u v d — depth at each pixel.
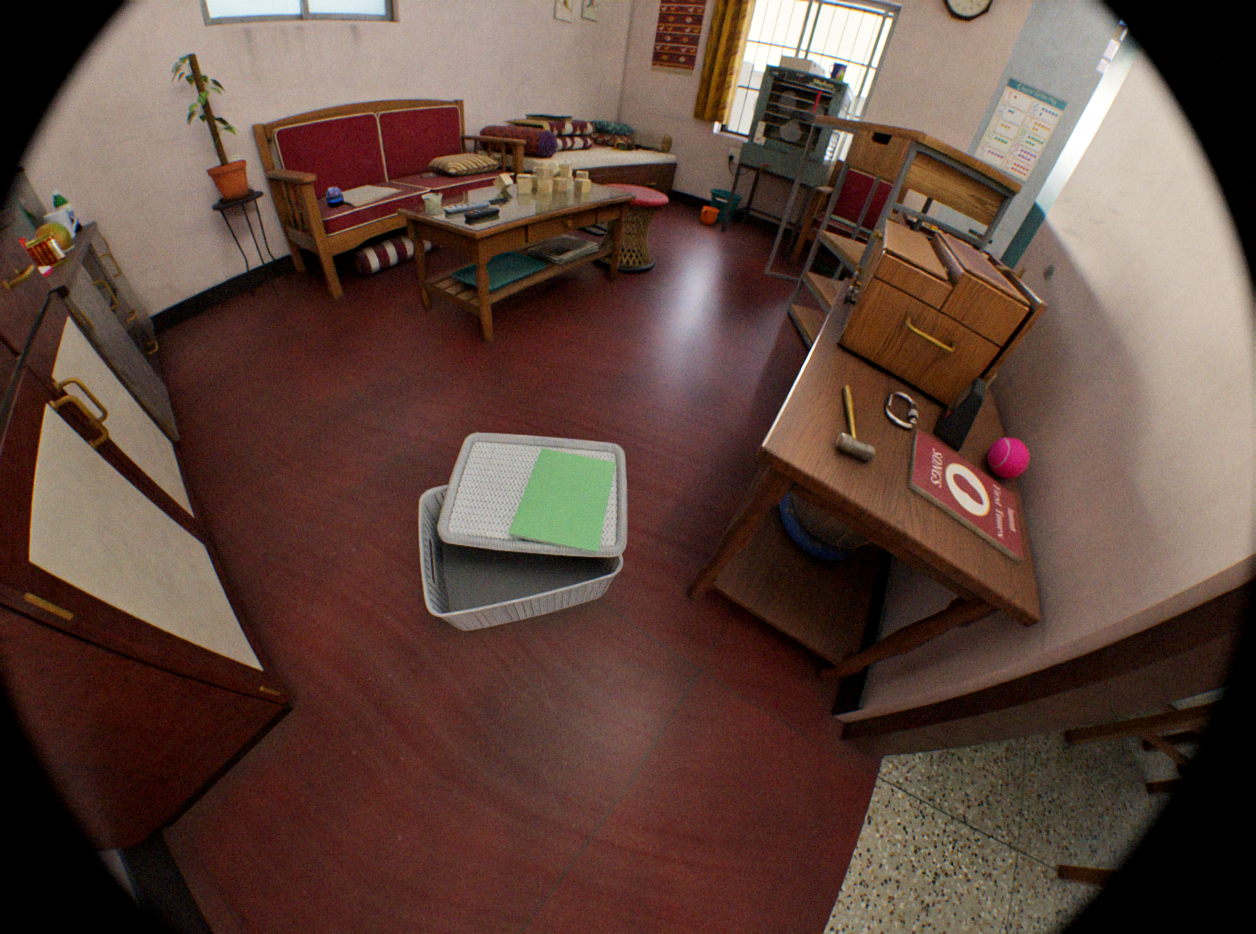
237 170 1.085
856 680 0.645
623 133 2.811
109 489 0.350
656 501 0.985
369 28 1.270
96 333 0.519
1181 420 0.217
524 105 2.322
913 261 0.489
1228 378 0.168
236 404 1.017
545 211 1.217
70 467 0.279
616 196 1.485
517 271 1.482
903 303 0.533
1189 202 0.227
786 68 1.839
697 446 1.135
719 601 0.817
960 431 0.482
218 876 0.308
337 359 1.225
